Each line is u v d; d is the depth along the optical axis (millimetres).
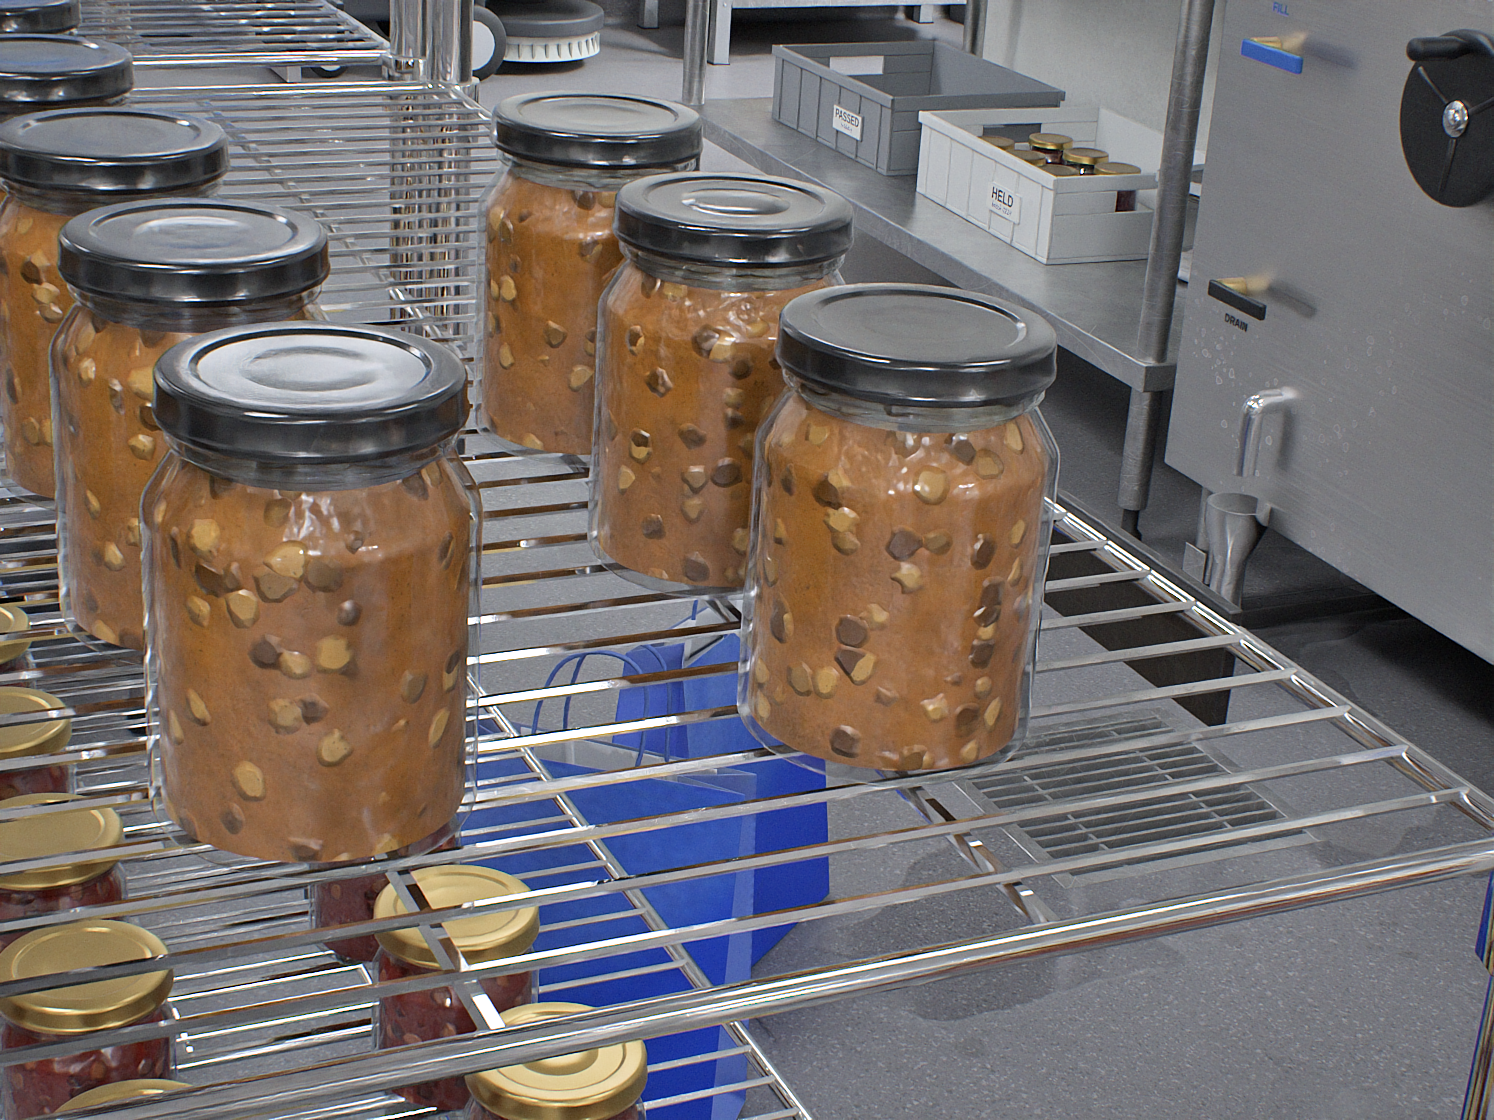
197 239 608
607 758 1783
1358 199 2466
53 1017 900
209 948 505
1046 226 3288
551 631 2686
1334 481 2550
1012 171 3361
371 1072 471
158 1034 478
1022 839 2313
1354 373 2501
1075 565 770
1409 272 2407
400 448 501
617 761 1781
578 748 1787
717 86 5417
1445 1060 2011
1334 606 2761
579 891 537
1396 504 2463
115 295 587
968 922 2168
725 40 5622
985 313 590
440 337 893
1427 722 2608
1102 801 591
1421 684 2697
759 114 4063
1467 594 2380
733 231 644
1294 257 2571
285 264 595
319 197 4330
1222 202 2677
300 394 505
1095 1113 1913
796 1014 2016
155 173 679
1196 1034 2025
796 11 6214
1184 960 2131
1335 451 2543
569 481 772
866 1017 2018
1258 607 2870
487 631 2676
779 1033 1988
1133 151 3620
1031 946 530
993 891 2221
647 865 1747
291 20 1436
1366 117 2441
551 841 558
